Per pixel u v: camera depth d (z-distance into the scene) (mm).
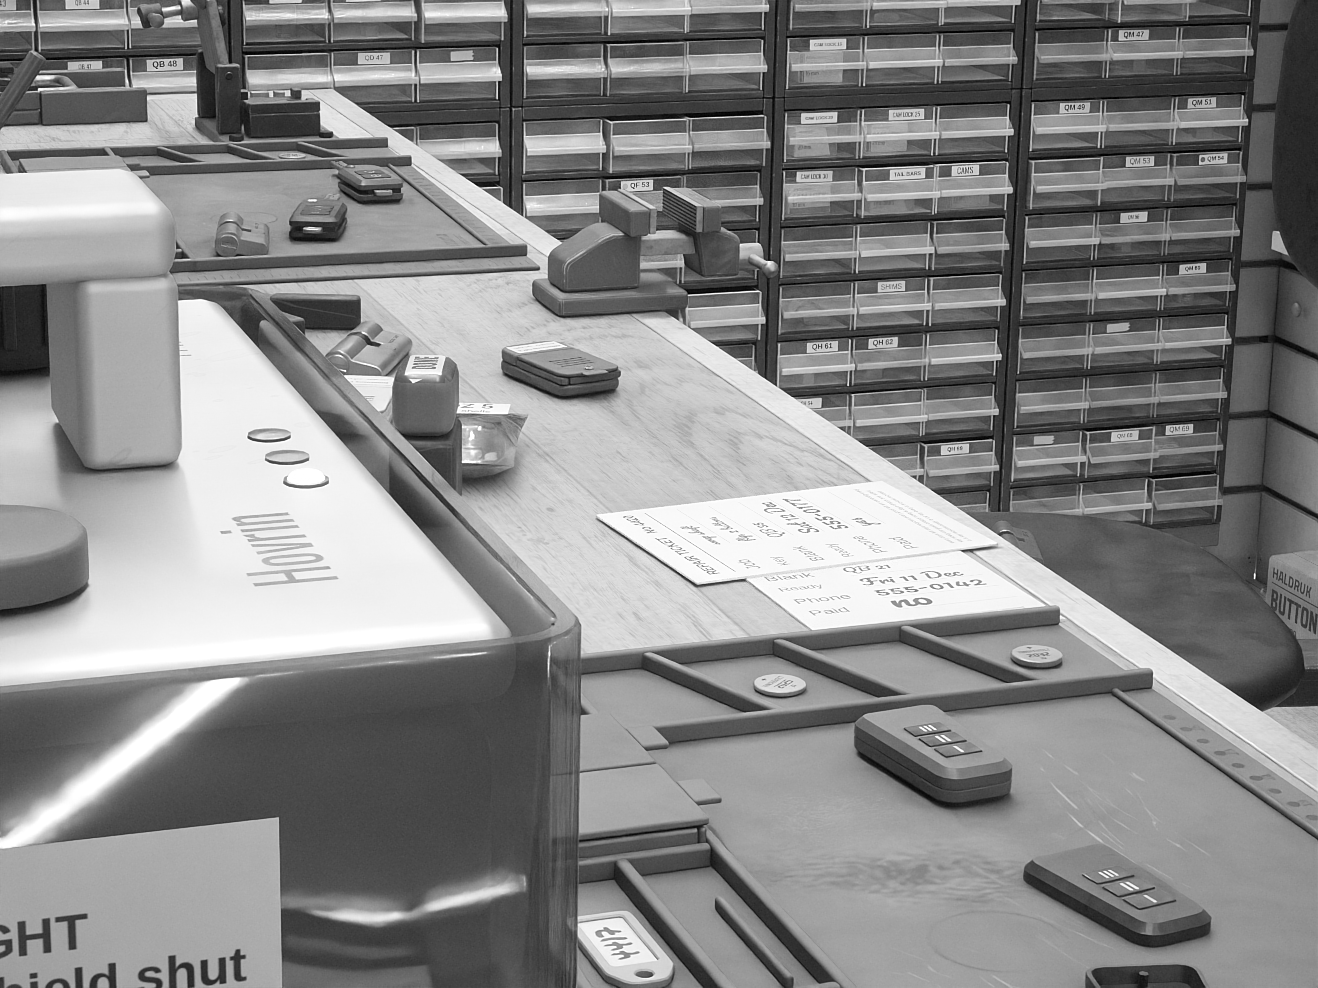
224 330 410
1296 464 3812
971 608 1235
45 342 383
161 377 341
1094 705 1123
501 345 1658
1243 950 919
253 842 285
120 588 303
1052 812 1022
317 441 357
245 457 350
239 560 313
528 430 1490
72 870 280
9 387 379
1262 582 3916
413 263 1844
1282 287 3811
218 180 2092
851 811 1019
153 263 337
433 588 305
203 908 286
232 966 288
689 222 1743
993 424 3569
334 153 2170
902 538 1322
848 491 1391
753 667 1155
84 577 302
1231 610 2167
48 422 363
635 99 3302
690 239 1755
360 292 1778
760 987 888
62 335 348
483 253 1863
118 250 335
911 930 929
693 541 1312
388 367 1584
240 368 390
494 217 2001
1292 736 1104
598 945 909
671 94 3316
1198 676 1164
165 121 2339
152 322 339
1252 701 2012
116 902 282
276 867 287
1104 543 2312
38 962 282
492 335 1680
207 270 1812
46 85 2402
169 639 289
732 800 1027
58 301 349
